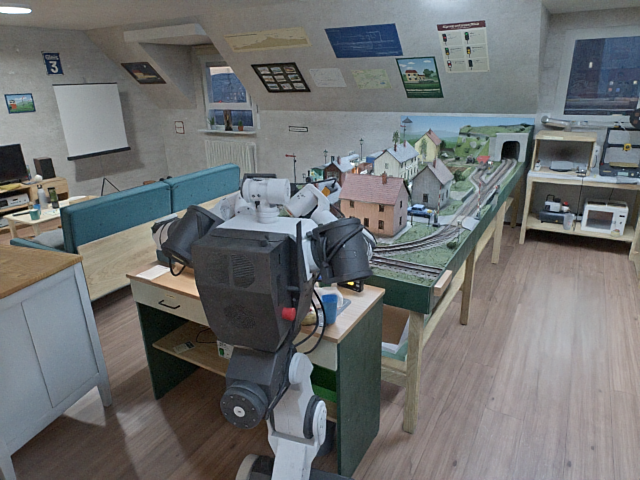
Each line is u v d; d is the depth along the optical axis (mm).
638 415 2239
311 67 5133
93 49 6307
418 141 4284
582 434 2134
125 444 2159
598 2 3590
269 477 1715
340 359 1627
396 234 2420
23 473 2016
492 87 4443
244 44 5177
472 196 3118
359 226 1035
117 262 3320
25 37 5536
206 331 2448
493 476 1928
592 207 4144
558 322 3082
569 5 3709
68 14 4684
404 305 1904
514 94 4425
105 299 3610
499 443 2097
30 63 5631
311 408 1449
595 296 3416
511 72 4192
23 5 4016
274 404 1135
